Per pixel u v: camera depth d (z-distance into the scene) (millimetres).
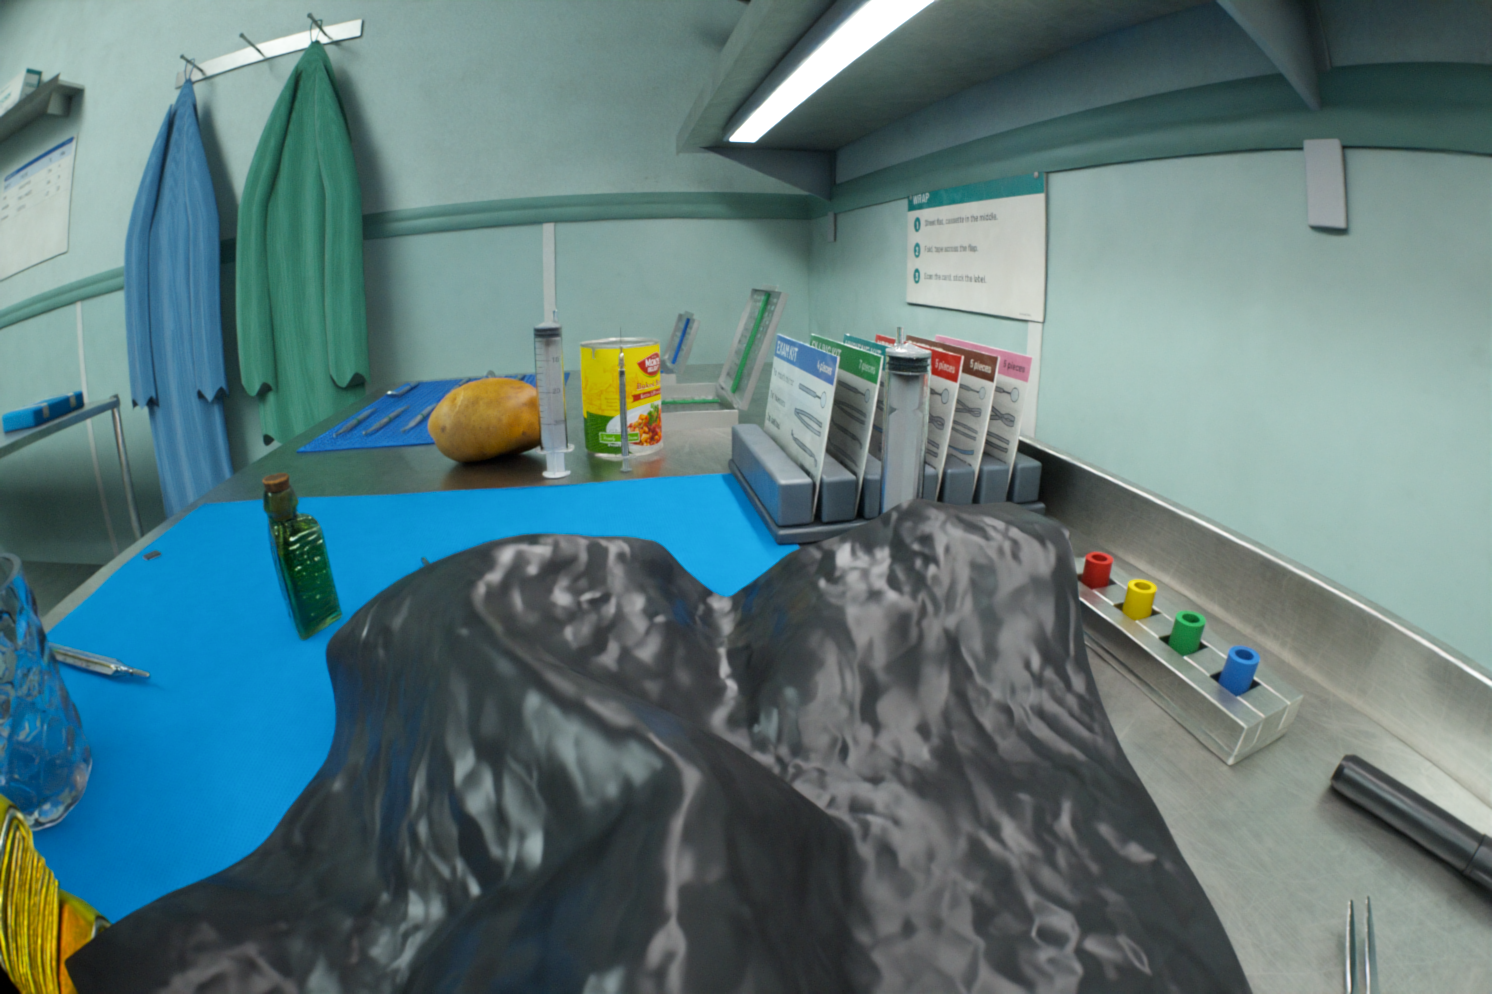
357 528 418
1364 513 255
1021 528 284
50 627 214
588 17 1040
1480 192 145
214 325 938
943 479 436
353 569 351
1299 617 241
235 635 262
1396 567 229
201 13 790
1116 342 473
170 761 163
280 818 158
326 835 154
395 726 180
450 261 1109
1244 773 180
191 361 944
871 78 617
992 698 239
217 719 197
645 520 451
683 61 1106
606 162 1129
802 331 1294
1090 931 127
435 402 861
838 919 142
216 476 1017
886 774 207
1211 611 304
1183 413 407
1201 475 392
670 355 1119
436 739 164
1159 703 231
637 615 263
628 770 141
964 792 193
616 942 95
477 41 1004
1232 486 363
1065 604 257
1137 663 247
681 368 966
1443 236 180
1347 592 215
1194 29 320
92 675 192
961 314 718
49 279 820
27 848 50
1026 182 558
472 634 179
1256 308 329
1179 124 356
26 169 693
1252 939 110
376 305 1093
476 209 1089
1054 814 178
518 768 147
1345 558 268
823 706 232
